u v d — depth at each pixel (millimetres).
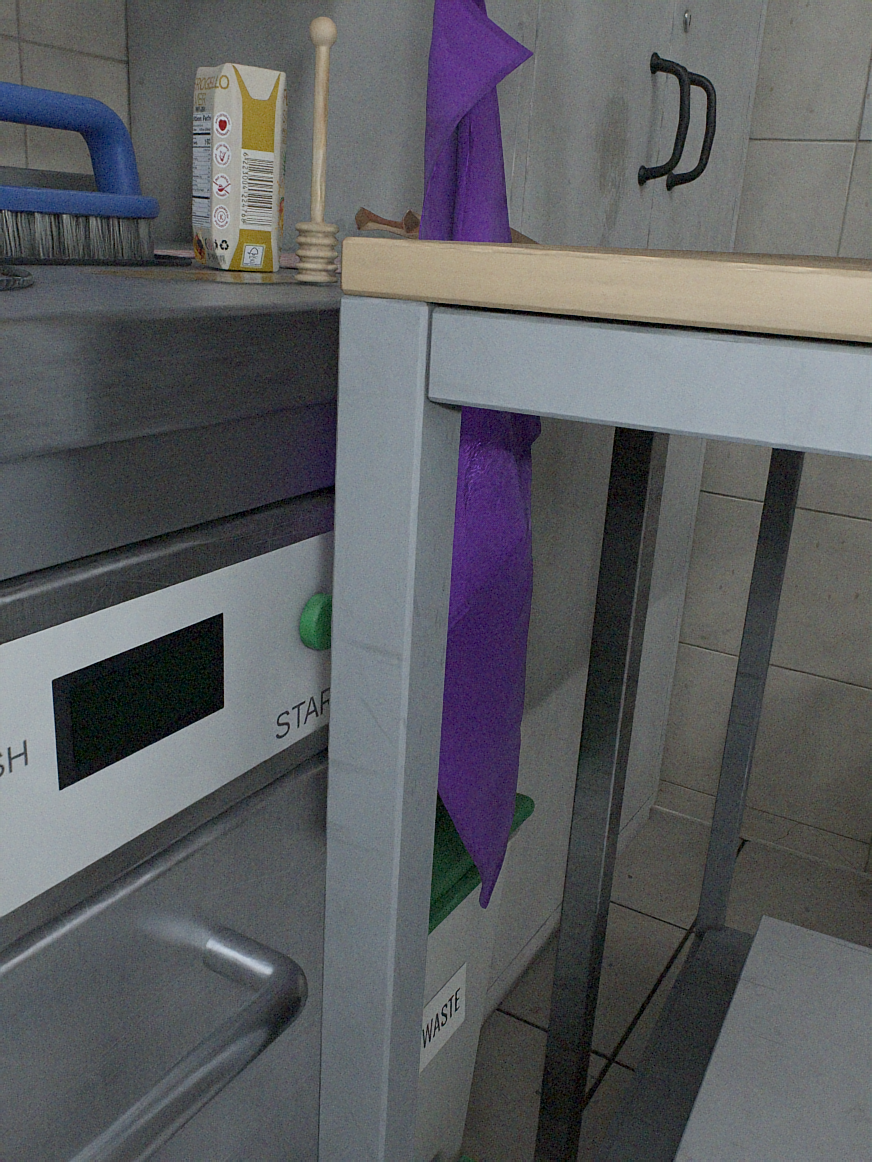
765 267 256
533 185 937
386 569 328
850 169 1435
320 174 476
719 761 1752
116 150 581
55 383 299
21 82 990
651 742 1673
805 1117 875
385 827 355
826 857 1698
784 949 1084
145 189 1111
